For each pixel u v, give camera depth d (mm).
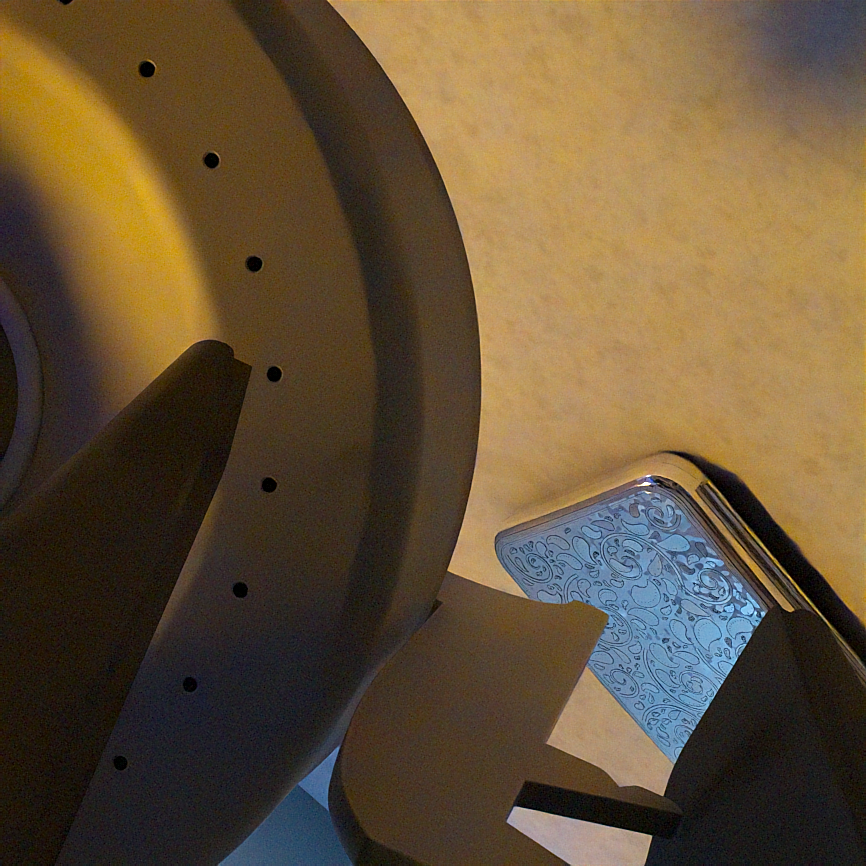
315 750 111
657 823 106
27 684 68
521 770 102
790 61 323
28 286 119
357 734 97
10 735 65
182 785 110
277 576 109
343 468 108
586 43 342
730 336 368
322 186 107
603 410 399
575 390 400
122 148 109
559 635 137
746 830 99
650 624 417
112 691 71
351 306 107
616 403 396
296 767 110
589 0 336
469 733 105
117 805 111
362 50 127
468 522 447
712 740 108
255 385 108
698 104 338
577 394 401
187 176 108
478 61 358
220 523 109
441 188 128
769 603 395
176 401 93
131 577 77
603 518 404
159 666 110
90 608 74
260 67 107
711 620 405
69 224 116
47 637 71
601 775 107
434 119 373
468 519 446
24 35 109
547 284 385
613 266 373
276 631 109
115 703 70
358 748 95
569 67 348
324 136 107
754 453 385
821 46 318
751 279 357
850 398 362
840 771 93
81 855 111
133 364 116
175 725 110
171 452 88
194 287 108
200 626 109
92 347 118
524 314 394
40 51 109
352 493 108
